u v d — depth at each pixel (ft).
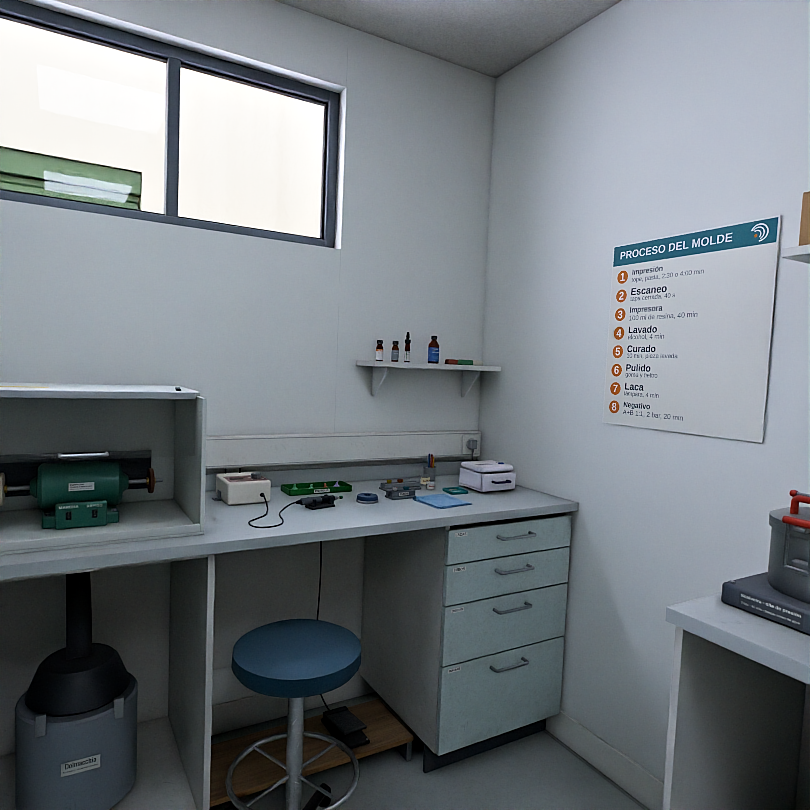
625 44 6.520
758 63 5.282
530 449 7.800
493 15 6.942
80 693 5.131
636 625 6.368
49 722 4.999
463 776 6.562
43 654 6.129
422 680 6.632
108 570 6.375
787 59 5.073
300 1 6.828
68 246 5.998
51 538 4.566
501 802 6.191
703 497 5.715
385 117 7.635
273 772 6.056
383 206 7.718
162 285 6.465
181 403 5.889
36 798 5.027
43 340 5.953
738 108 5.436
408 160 7.848
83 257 6.071
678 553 5.942
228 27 6.600
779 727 4.729
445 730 6.387
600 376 6.802
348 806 6.046
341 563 7.738
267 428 7.173
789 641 3.516
